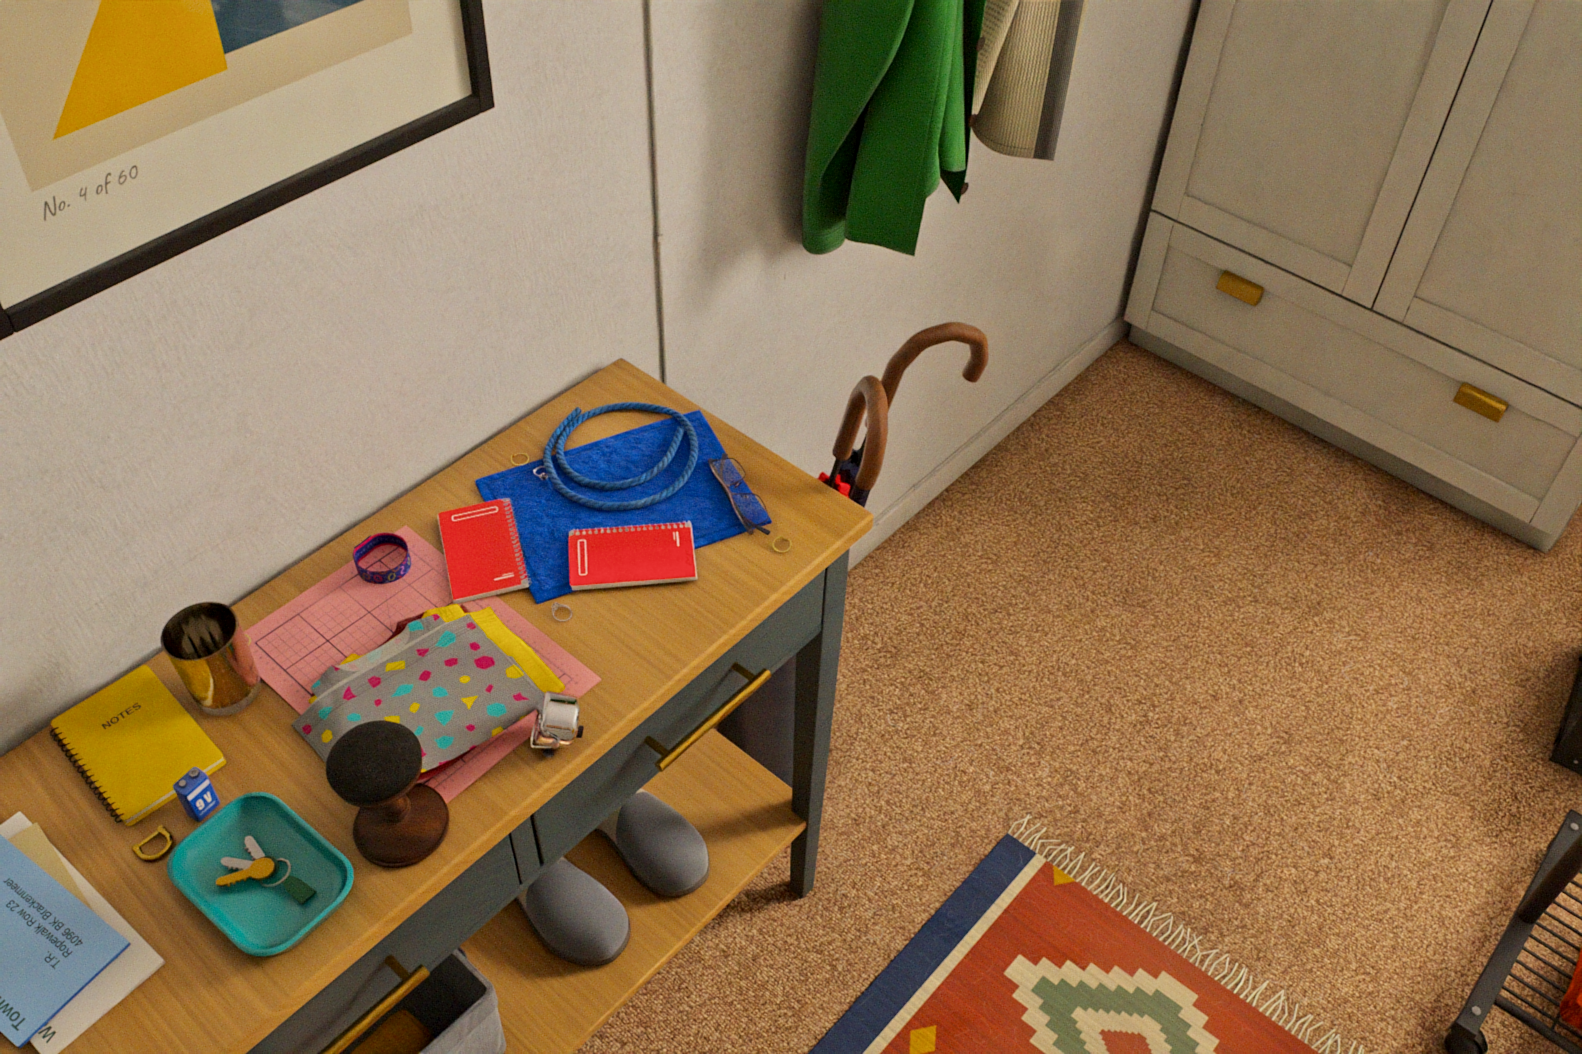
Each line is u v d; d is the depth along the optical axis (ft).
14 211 3.260
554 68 4.440
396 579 4.541
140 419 3.888
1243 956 6.517
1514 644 7.932
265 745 4.084
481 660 4.251
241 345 4.036
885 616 7.959
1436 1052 6.192
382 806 3.801
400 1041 5.141
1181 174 8.621
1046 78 5.956
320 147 3.857
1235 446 9.076
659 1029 6.196
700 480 4.915
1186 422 9.230
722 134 5.279
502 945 5.697
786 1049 6.148
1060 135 7.540
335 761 3.600
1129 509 8.631
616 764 4.412
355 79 3.832
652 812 5.924
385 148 3.991
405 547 4.620
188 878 3.736
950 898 6.683
